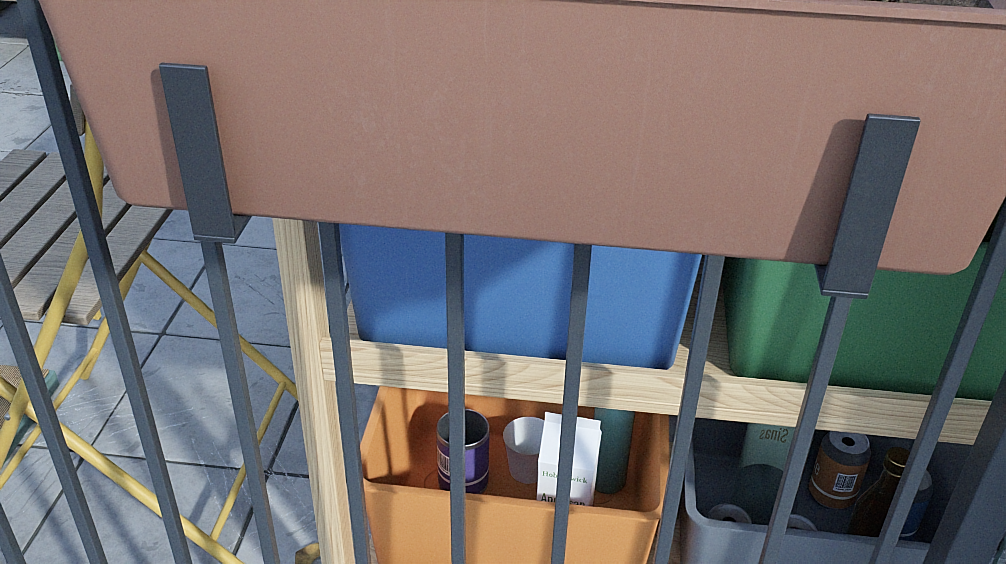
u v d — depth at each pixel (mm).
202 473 1543
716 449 1459
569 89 476
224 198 525
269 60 486
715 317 1098
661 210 515
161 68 484
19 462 1450
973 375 965
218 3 469
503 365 982
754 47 450
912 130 455
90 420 1633
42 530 1447
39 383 964
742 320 967
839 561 1137
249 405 951
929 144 471
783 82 459
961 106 456
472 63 473
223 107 507
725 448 1456
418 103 491
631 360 1009
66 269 1053
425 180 522
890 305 923
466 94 484
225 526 1460
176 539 1078
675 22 446
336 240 814
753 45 449
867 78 453
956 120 461
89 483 1522
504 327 1002
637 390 980
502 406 1465
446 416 1378
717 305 1116
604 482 1389
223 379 1718
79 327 1832
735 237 521
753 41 448
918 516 1295
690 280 940
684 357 1042
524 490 1408
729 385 961
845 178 489
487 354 988
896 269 523
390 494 1162
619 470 1377
